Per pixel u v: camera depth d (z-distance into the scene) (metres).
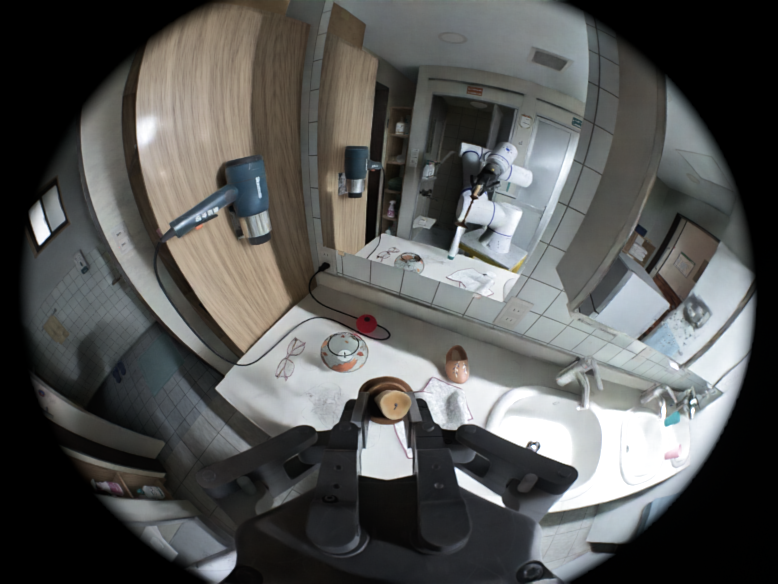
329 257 0.630
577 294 0.255
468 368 0.487
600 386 0.290
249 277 0.454
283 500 0.553
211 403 0.909
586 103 0.111
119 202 0.225
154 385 0.812
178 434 0.636
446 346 0.575
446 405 0.431
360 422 0.084
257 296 0.502
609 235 0.185
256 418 0.354
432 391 0.460
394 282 0.600
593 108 0.110
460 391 0.448
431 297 0.579
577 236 0.286
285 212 0.479
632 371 0.369
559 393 0.424
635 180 0.108
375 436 0.369
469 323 0.564
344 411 0.099
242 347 0.495
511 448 0.053
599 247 0.211
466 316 0.571
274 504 0.515
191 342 0.713
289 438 0.063
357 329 0.599
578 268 0.268
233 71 0.119
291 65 0.197
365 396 0.112
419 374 0.501
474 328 0.569
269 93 0.223
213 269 0.345
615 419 0.311
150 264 0.439
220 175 0.264
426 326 0.628
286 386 0.436
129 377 0.736
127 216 0.279
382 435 0.372
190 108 0.118
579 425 0.386
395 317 0.647
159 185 0.161
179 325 0.634
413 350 0.558
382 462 0.321
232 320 0.438
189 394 0.896
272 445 0.056
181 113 0.111
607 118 0.106
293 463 0.063
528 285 0.422
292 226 0.528
